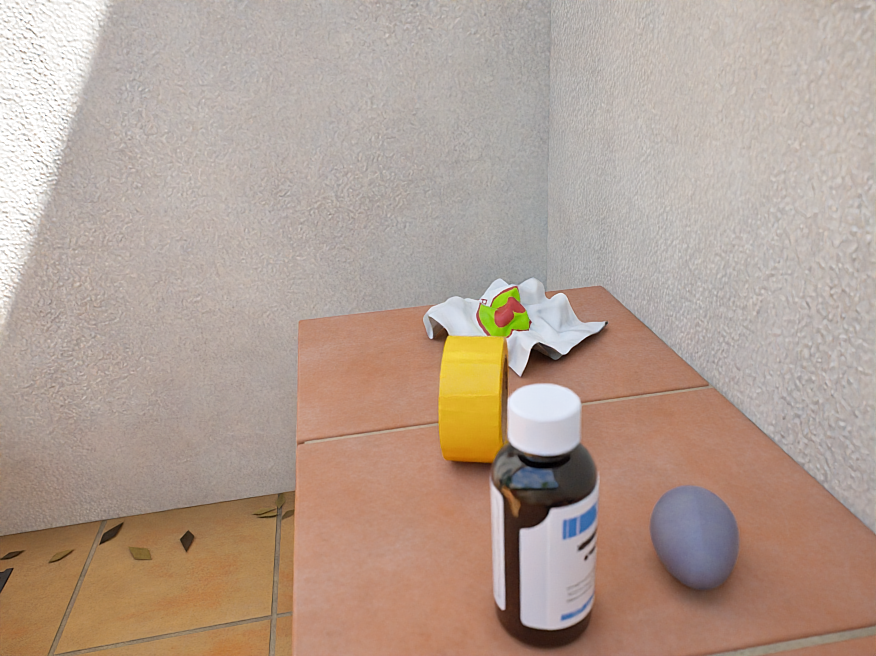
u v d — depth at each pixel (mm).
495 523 447
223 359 1276
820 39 550
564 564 433
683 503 501
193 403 1299
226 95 1107
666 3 770
